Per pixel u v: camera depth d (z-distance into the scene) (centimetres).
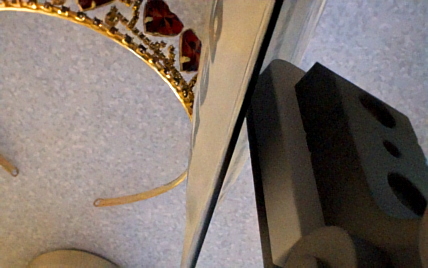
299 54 14.8
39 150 33.6
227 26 12.3
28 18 29.8
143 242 35.8
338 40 28.0
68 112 32.1
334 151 8.1
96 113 31.9
